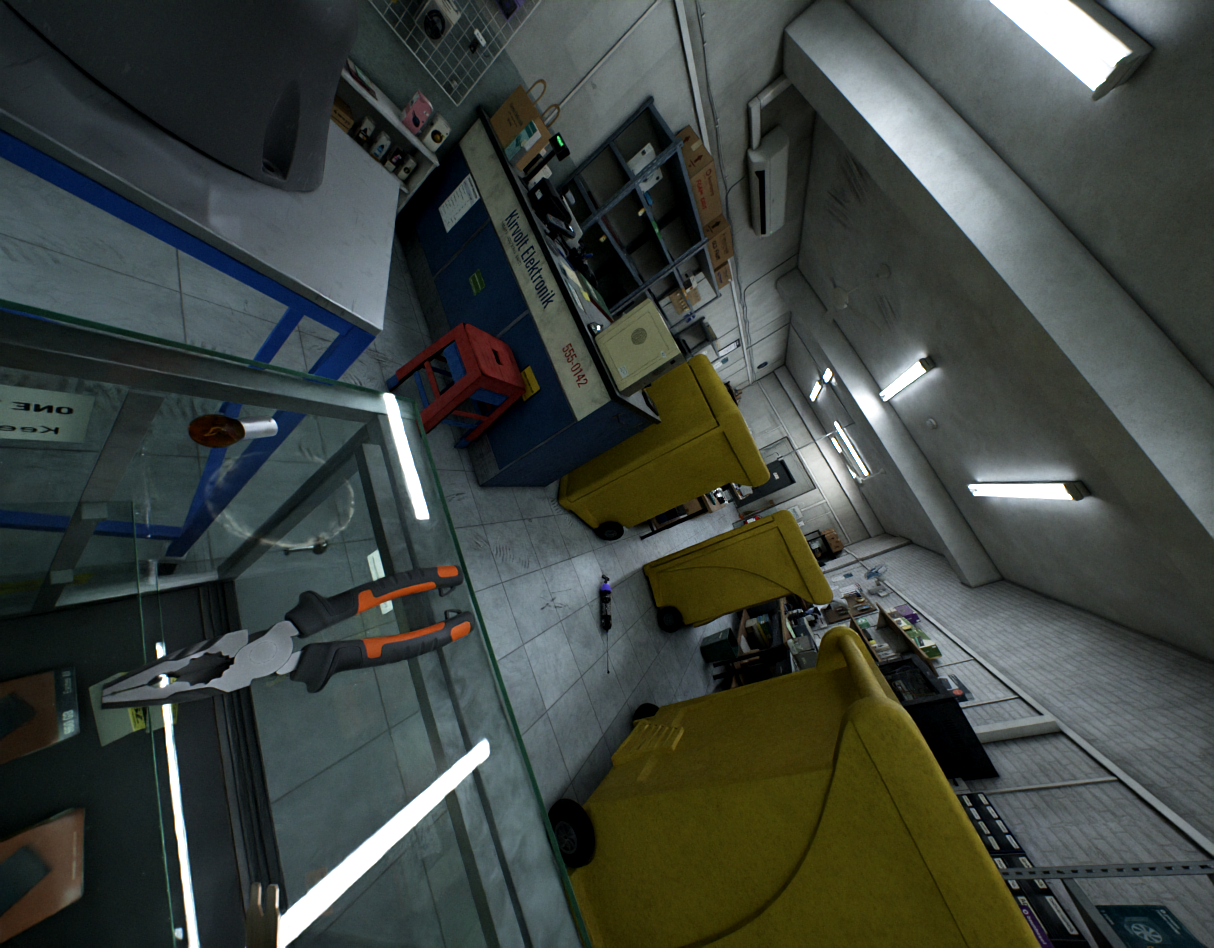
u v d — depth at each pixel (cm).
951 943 70.5
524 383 156.0
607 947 105.9
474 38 156.3
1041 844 143.0
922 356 298.3
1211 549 129.5
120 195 26.2
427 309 197.1
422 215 203.0
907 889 75.1
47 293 77.4
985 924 67.7
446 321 188.9
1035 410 213.8
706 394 205.5
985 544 356.3
